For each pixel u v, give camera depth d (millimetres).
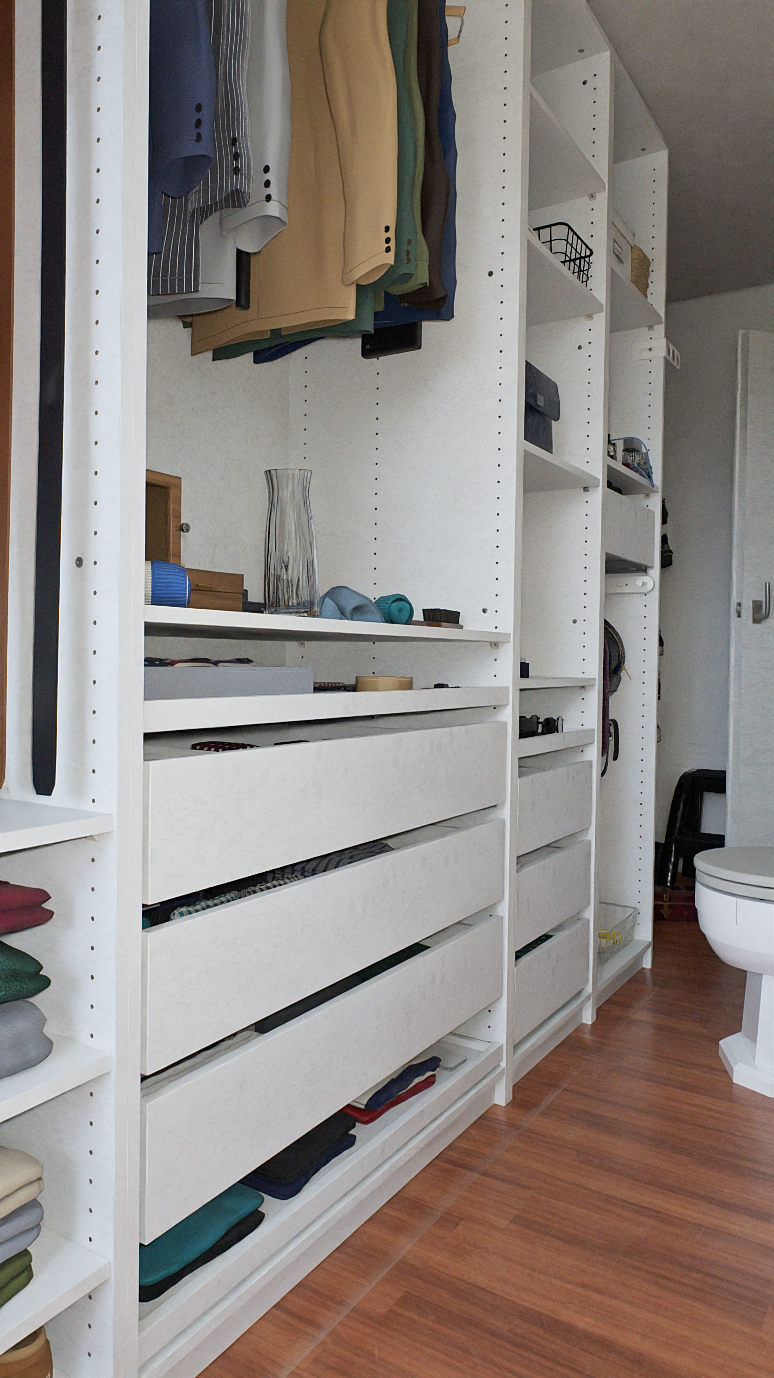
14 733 1073
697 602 3900
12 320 987
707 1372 1160
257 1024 1372
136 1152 1019
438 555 1913
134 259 986
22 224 1055
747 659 3164
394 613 1550
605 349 2241
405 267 1522
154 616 1027
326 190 1545
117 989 990
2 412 993
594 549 2253
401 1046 1507
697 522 3896
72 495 1015
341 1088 1362
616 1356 1185
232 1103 1158
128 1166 1009
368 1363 1167
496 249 1836
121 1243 1003
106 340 984
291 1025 1265
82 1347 1023
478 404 1861
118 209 972
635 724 2711
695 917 3185
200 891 1507
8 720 1078
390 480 1972
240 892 1519
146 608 1017
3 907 926
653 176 2665
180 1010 1077
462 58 1870
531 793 1934
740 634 3163
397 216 1525
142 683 1009
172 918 1311
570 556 2286
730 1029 2253
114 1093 991
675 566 3946
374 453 1993
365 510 2007
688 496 3914
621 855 2737
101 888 998
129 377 983
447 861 1626
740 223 3235
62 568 1025
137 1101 1018
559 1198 1532
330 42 1526
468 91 1864
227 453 1943
